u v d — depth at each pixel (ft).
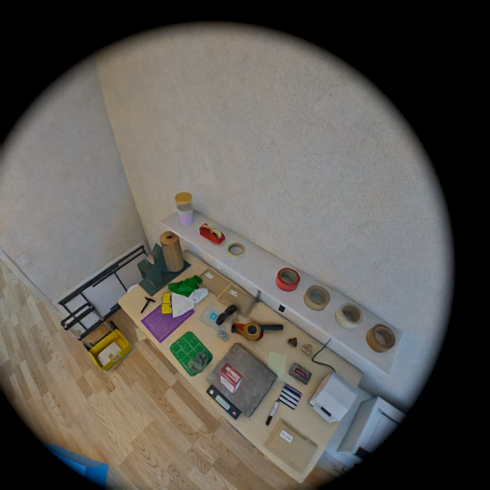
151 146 4.375
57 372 6.589
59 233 5.433
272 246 3.651
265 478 4.742
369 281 2.710
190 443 5.374
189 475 4.859
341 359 3.936
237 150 3.001
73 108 4.151
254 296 5.017
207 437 5.465
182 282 5.191
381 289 2.637
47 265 5.585
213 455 5.173
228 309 4.450
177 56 2.633
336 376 3.370
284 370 3.875
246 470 4.904
